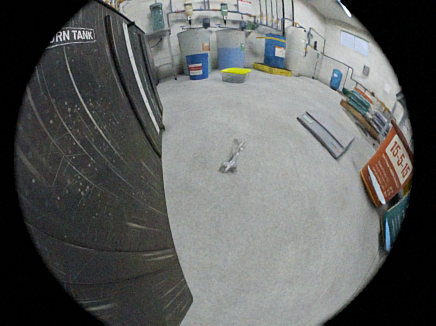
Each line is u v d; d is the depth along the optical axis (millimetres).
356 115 774
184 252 259
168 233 272
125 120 219
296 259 201
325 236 215
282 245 245
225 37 1144
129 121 240
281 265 202
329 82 2119
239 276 203
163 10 673
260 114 672
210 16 1003
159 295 82
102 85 121
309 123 554
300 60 1538
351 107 825
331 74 1852
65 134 53
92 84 92
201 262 239
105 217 94
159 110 647
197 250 264
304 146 485
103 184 114
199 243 278
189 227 310
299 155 452
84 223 56
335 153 401
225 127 597
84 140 88
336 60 1262
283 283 156
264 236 275
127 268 70
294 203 324
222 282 194
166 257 176
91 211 74
